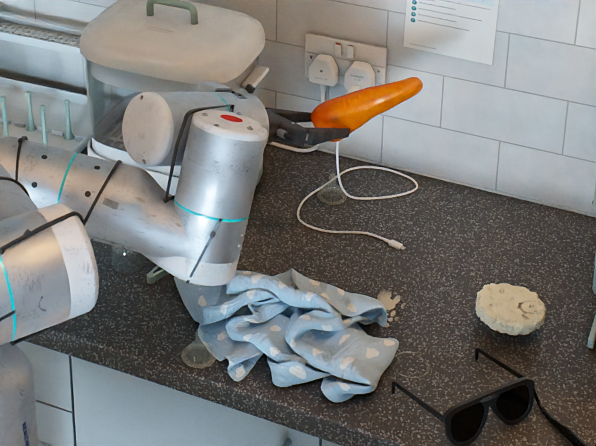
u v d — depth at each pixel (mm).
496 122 2172
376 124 2274
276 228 2138
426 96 2209
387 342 1849
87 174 1693
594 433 1739
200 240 1666
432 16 2142
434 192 2227
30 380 1403
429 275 2027
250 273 1959
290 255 2073
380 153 2295
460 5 2112
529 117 2142
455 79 2172
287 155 2334
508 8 2080
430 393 1801
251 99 1819
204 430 1923
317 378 1810
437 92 2197
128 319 1941
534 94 2122
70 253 1353
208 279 1676
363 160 2313
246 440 1894
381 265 2049
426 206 2191
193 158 1666
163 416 1949
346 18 2215
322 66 2236
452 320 1934
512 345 1887
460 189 2235
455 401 1788
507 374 1834
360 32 2214
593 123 2098
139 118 1723
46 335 1932
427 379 1825
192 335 1908
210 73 2026
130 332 1915
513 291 1921
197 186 1661
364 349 1817
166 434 1961
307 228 2137
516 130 2162
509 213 2172
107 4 2424
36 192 1686
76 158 1713
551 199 2186
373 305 1886
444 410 1773
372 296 1982
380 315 1921
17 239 1342
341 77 2256
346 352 1805
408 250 2083
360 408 1776
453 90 2182
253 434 1883
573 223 2148
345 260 2061
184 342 1894
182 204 1677
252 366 1847
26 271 1331
